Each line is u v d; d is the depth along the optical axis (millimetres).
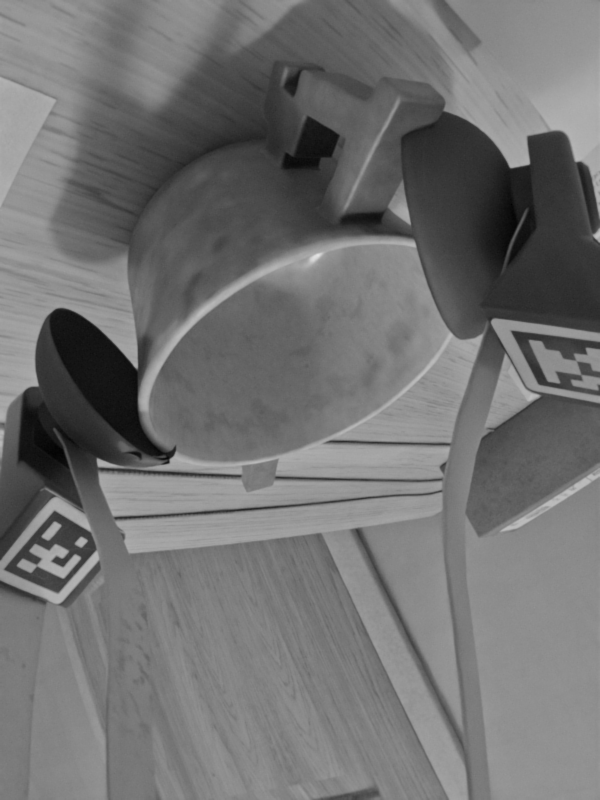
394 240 86
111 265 134
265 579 832
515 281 56
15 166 99
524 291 54
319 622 744
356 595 693
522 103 142
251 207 91
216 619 894
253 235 85
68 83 90
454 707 587
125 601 68
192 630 934
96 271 134
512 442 407
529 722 523
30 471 82
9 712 68
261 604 828
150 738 57
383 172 77
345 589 722
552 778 489
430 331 128
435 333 127
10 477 83
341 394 146
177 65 97
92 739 1156
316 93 81
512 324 57
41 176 104
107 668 58
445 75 124
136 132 106
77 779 1213
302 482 332
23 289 127
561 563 536
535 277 54
